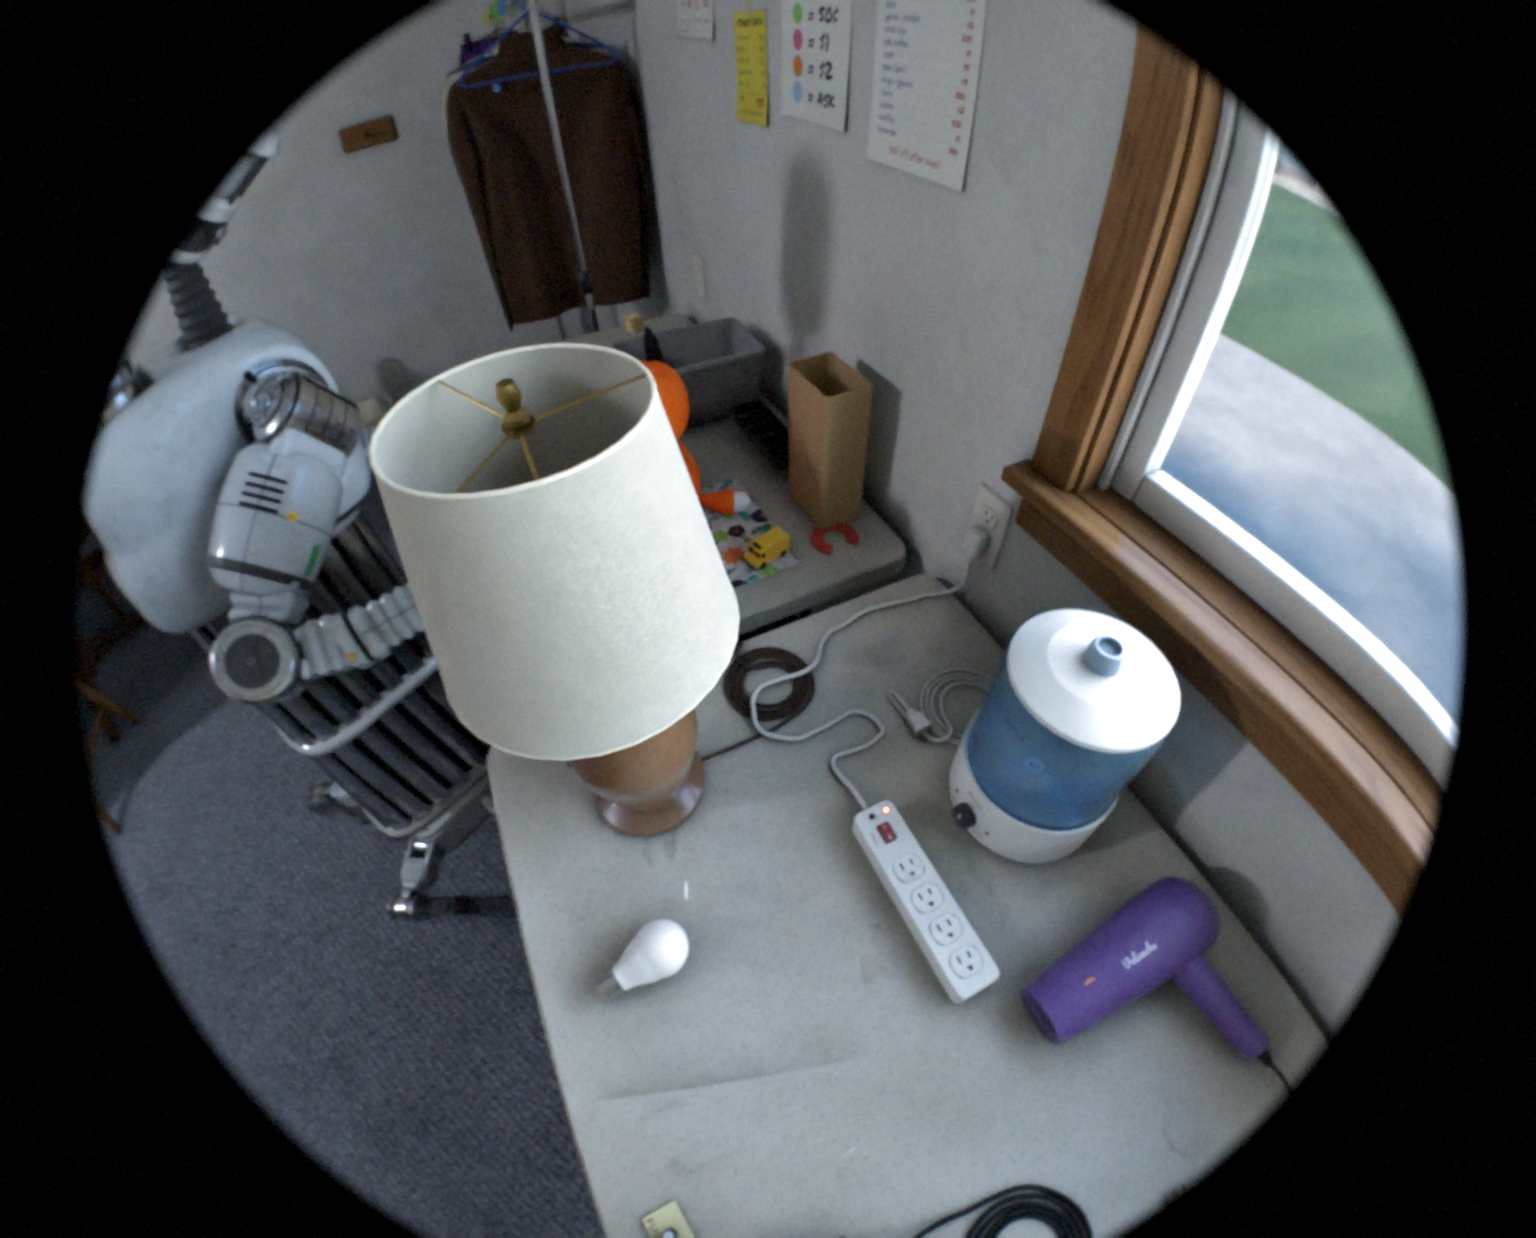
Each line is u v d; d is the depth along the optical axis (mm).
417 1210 959
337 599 897
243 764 1644
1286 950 603
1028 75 543
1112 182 504
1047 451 711
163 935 1286
